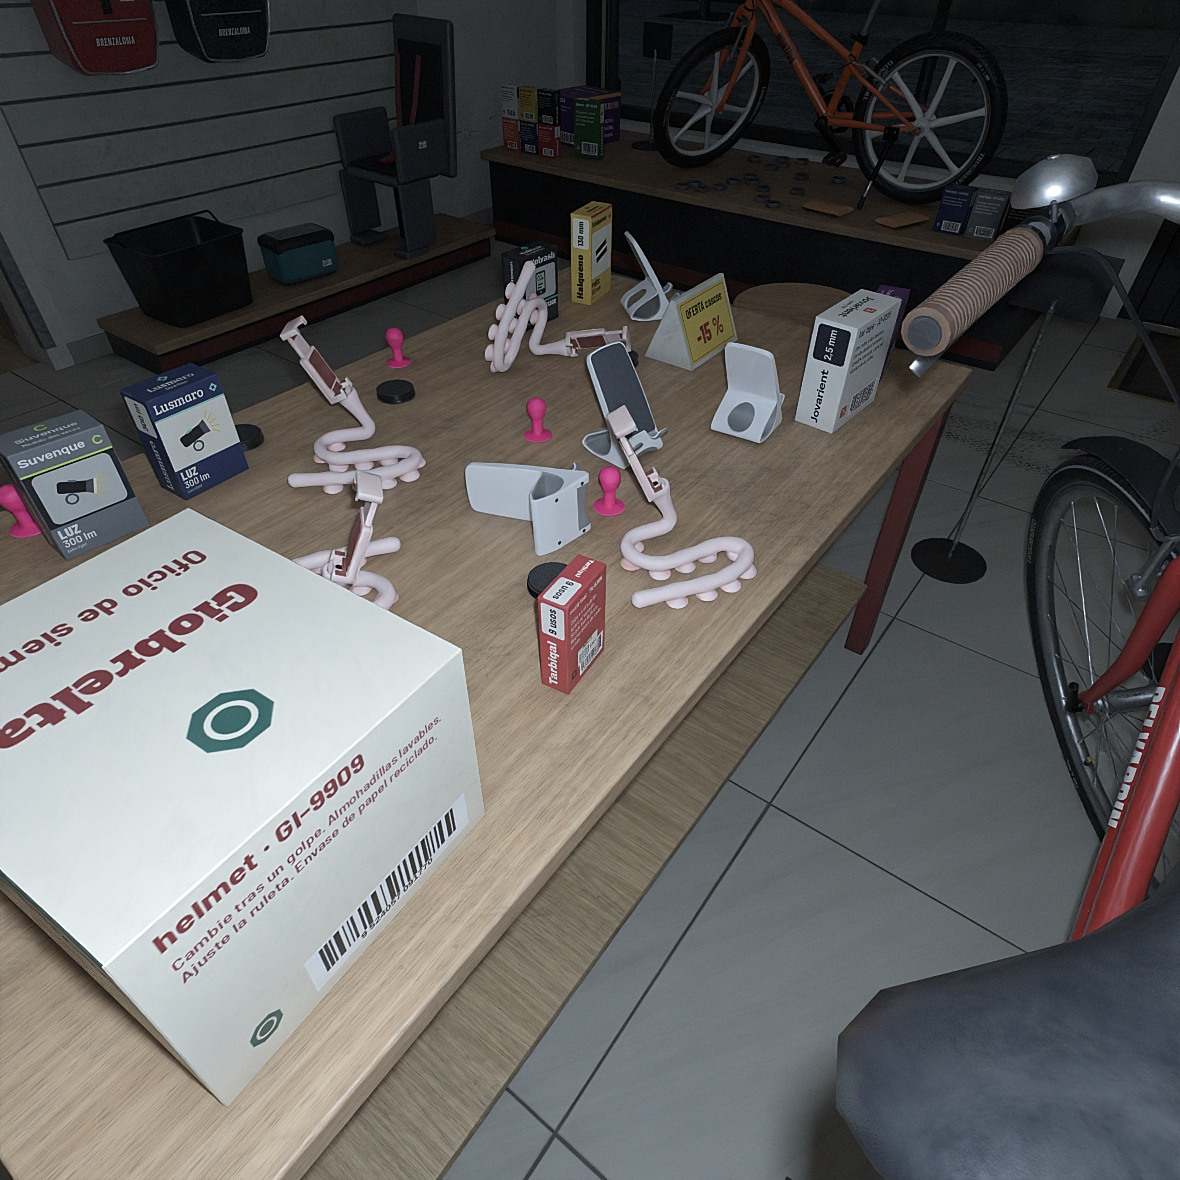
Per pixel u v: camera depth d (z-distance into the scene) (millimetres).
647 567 848
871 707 1535
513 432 1092
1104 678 1021
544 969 974
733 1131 1006
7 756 440
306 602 538
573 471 878
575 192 3246
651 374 1233
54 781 428
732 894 1241
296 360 2664
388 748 478
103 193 2463
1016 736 1486
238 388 2502
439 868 596
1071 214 585
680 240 3075
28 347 2599
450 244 3224
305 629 518
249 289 2676
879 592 1526
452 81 2933
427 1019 535
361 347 2749
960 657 1640
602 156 3317
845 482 1005
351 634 515
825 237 2743
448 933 559
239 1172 458
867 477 1015
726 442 1078
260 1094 486
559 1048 1074
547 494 899
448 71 2912
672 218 3047
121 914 373
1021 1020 234
